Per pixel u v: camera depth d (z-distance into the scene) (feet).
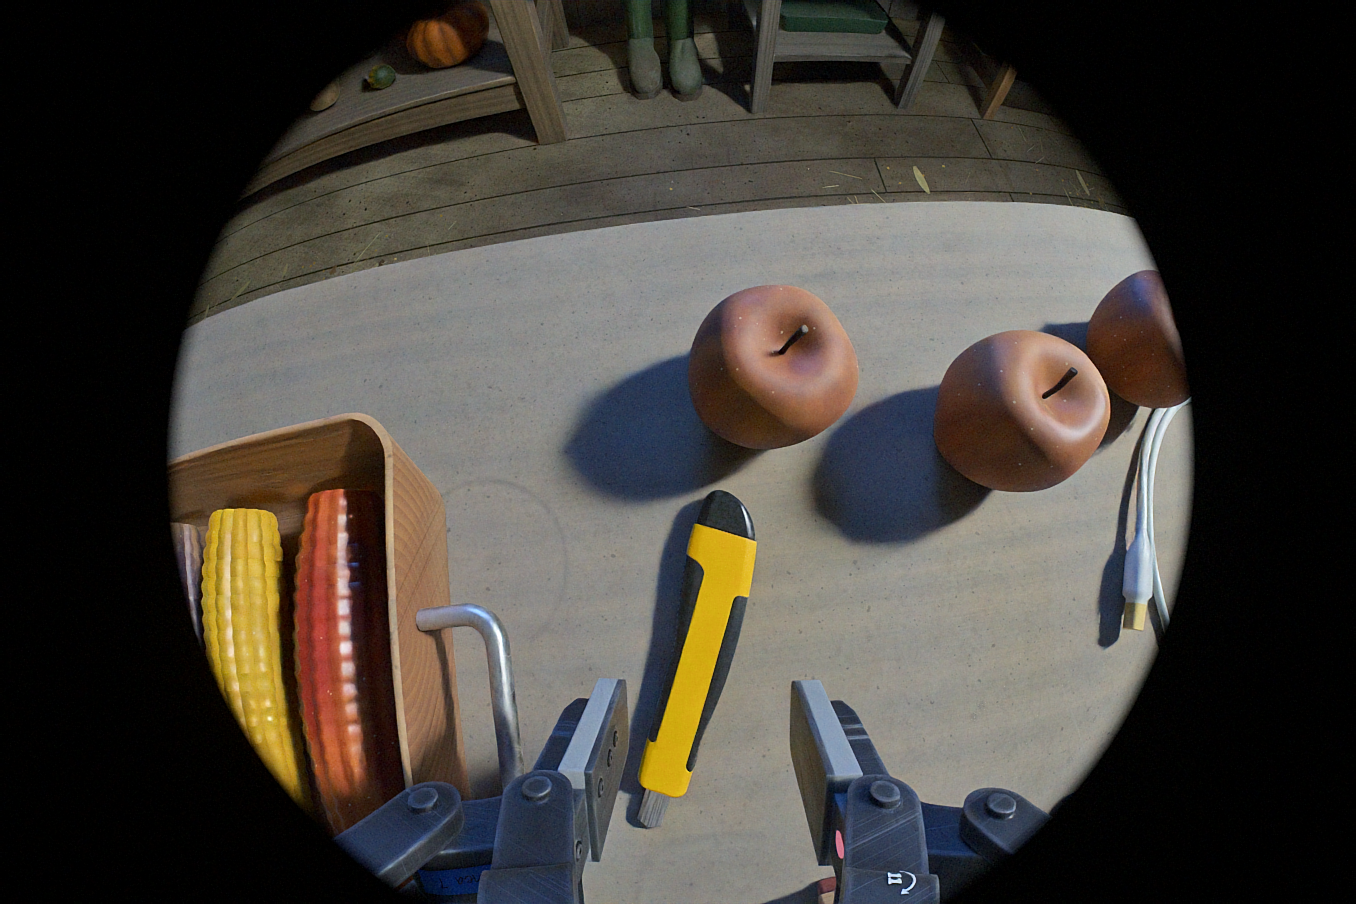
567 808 0.221
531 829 0.205
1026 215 0.753
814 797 0.273
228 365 0.745
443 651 0.553
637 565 0.631
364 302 0.757
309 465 0.564
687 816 0.551
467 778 0.549
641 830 0.548
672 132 4.156
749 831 0.543
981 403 0.507
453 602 0.628
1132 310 0.545
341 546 0.520
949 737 0.559
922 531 0.627
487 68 3.520
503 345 0.722
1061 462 0.472
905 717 0.569
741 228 0.758
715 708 0.583
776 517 0.640
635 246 0.757
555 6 4.051
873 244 0.743
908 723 0.567
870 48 3.680
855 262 0.735
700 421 0.678
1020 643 0.583
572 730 0.314
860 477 0.649
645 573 0.628
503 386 0.705
